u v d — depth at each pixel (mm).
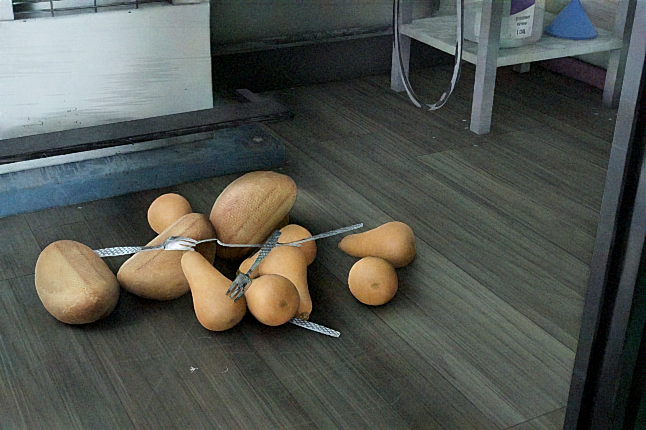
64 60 1448
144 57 1511
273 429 972
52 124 1480
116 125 1397
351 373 1067
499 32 1734
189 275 1146
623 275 504
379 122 1872
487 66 1754
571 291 1253
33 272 1272
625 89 476
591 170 1656
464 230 1420
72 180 1461
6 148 1301
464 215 1470
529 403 1022
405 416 996
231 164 1590
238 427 974
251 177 1249
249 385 1042
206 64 1571
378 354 1104
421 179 1602
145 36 1497
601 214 510
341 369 1074
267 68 2021
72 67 1458
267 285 1111
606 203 505
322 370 1072
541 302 1224
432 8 2164
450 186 1577
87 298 1087
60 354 1091
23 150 1295
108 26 1460
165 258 1174
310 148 1729
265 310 1110
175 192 1531
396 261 1274
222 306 1105
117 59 1490
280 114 1468
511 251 1358
